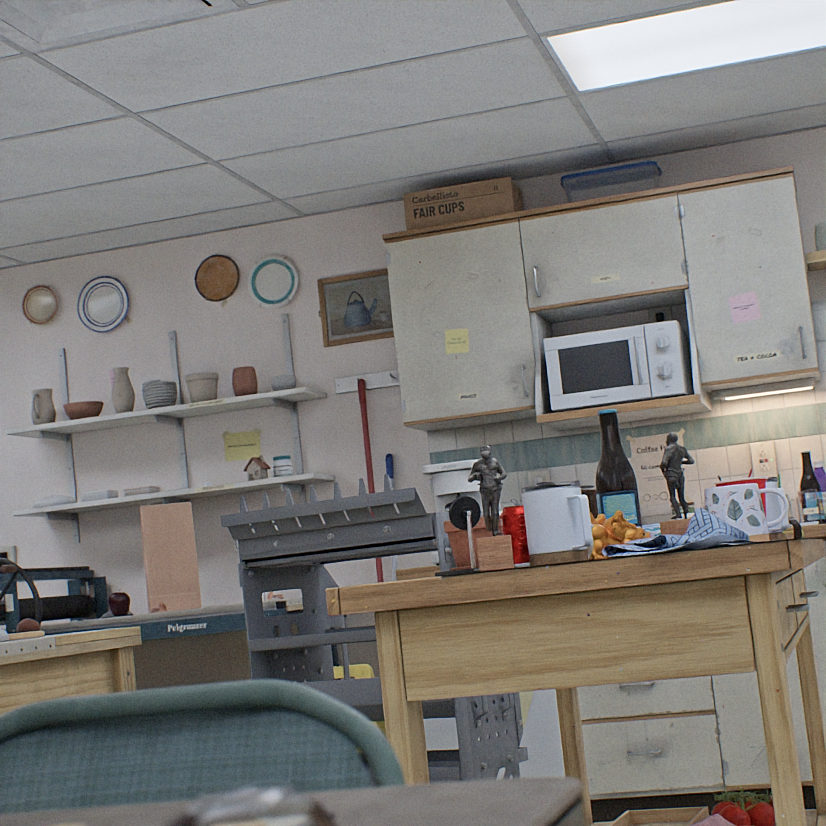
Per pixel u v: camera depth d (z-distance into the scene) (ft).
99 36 13.063
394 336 18.431
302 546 13.770
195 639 20.005
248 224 20.132
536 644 7.618
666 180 18.776
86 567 20.269
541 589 7.399
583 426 18.650
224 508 20.027
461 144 17.438
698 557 7.210
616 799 16.752
